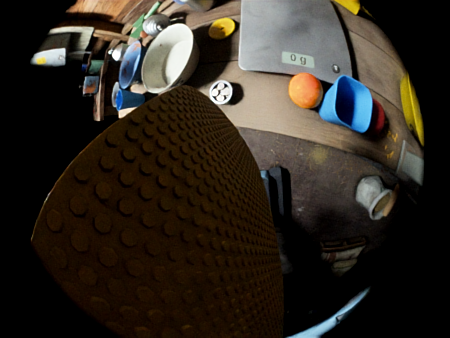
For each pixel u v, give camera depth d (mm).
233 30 187
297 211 1026
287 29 127
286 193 1050
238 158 72
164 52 276
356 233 639
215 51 228
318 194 890
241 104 240
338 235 791
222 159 51
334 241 809
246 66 191
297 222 1044
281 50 152
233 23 178
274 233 60
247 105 235
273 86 201
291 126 206
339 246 698
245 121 246
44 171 870
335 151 746
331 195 820
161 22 208
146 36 305
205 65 250
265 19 136
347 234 719
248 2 128
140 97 357
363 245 471
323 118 159
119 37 418
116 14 220
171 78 300
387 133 81
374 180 447
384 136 89
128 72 374
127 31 389
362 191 536
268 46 159
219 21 188
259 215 56
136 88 397
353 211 684
